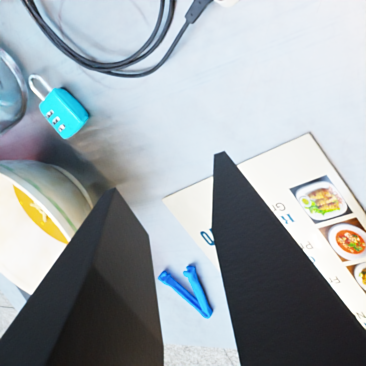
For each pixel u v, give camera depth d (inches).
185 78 13.91
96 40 14.73
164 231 18.19
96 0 13.90
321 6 10.93
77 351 2.10
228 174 2.47
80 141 17.71
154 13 13.21
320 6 10.94
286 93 12.61
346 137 12.45
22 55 16.71
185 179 16.15
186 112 14.58
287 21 11.52
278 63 12.25
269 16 11.67
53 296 2.24
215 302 19.08
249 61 12.62
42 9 15.09
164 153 15.96
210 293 18.92
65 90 16.52
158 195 17.24
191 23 12.05
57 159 19.00
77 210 17.50
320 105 12.32
